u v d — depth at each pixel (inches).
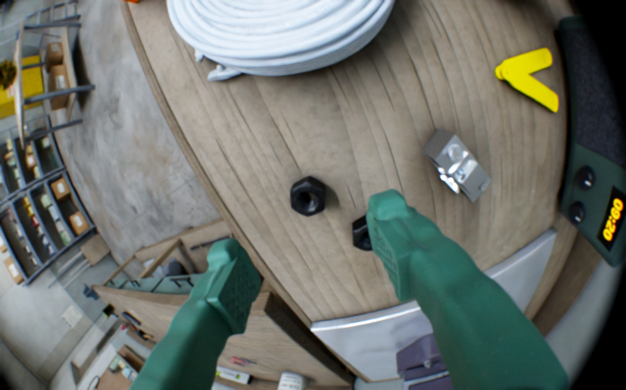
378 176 6.59
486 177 4.17
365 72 5.23
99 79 44.73
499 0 2.10
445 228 6.74
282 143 6.89
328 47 3.63
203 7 3.33
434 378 6.93
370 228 3.17
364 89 5.47
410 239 2.13
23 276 32.22
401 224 2.47
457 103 4.75
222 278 2.81
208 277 3.05
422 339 9.27
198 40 3.77
